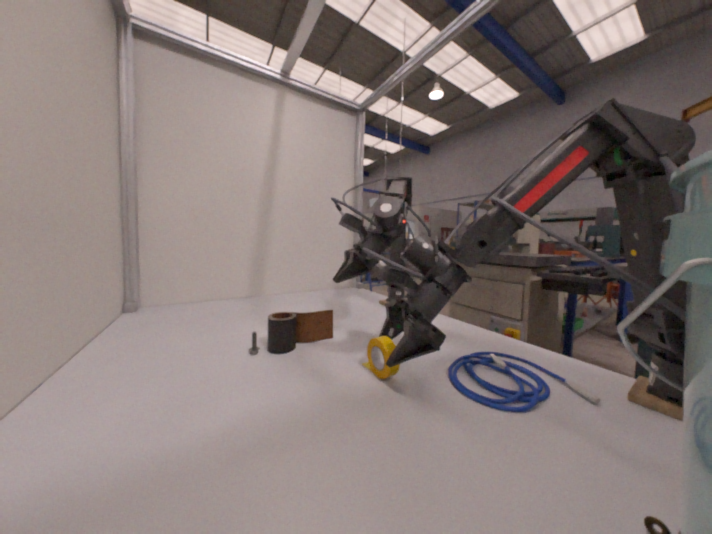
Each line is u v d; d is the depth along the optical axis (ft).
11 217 0.999
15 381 1.007
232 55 2.694
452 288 1.279
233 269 2.931
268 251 3.143
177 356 1.478
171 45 2.466
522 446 0.880
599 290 15.576
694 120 19.579
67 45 1.403
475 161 36.018
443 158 40.913
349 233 3.802
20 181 1.049
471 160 36.564
